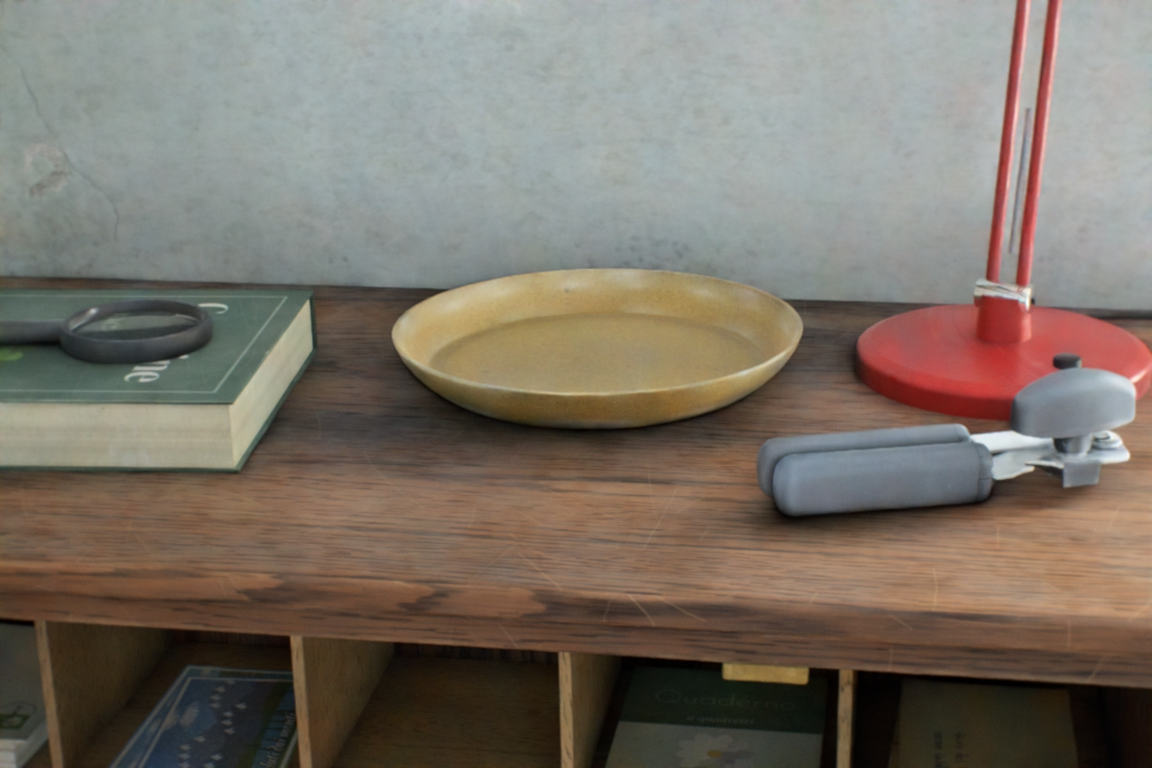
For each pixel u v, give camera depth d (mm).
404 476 1009
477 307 1228
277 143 1323
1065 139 1233
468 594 887
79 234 1371
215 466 1020
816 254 1285
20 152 1358
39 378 1045
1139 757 1114
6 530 953
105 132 1342
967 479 947
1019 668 879
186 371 1051
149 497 989
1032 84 1225
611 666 1342
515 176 1302
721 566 897
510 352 1176
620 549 917
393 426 1078
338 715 1283
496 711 1339
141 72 1323
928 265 1275
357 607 899
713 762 1245
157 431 1016
